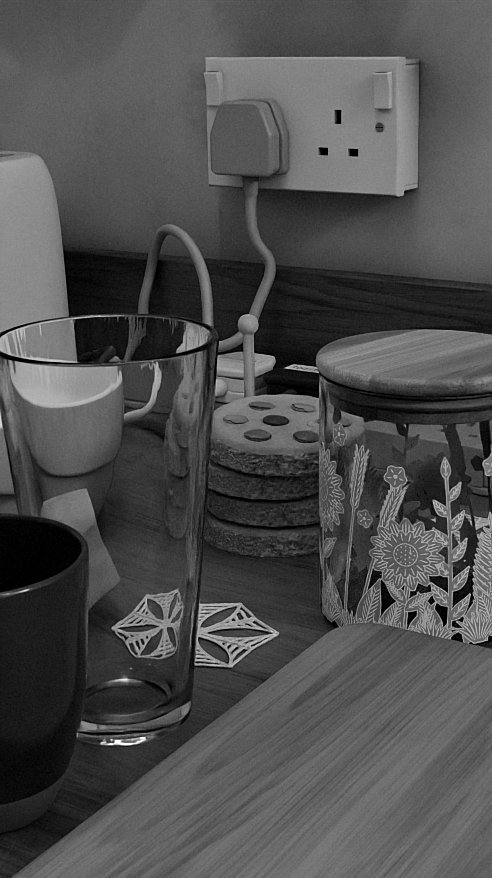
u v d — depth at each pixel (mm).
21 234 924
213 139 909
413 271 921
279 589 698
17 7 1046
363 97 870
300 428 744
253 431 733
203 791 479
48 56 1041
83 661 485
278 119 898
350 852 442
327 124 889
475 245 892
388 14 884
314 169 902
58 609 461
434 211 902
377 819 460
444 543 607
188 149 994
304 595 690
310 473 722
